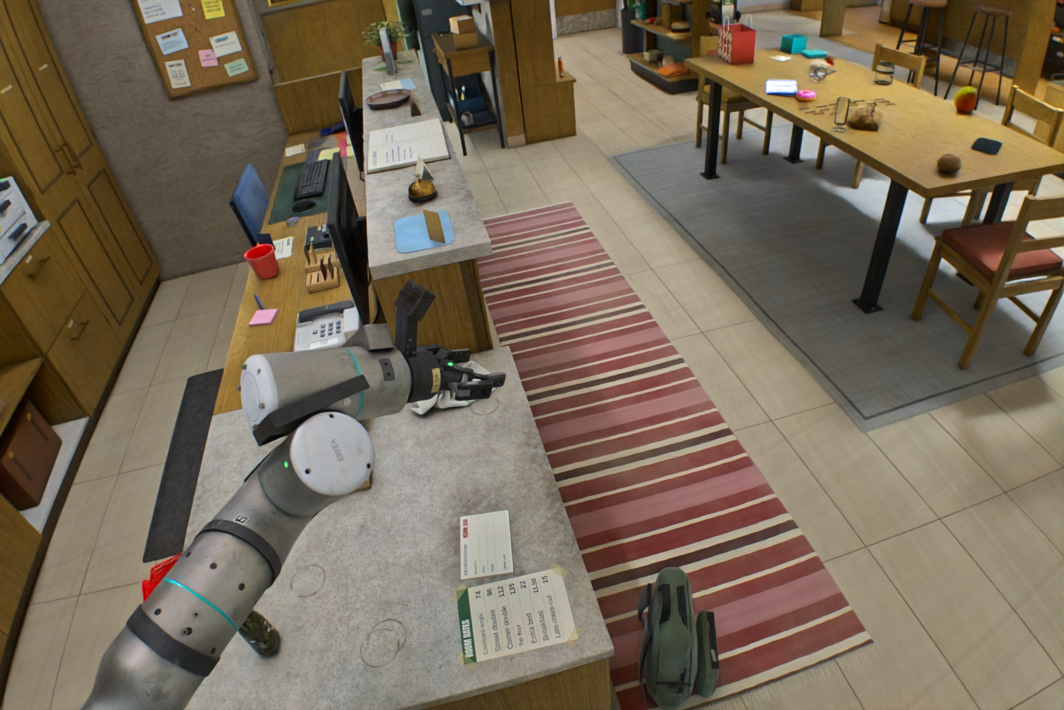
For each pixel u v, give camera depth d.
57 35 2.833
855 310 2.836
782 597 1.798
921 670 1.567
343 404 0.720
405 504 1.303
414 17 5.360
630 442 2.353
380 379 0.752
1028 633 1.584
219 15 3.007
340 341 1.746
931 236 3.278
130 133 3.253
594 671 1.055
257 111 3.378
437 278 1.512
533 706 1.094
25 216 2.475
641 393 2.559
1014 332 2.587
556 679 1.037
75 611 1.985
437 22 5.133
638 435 2.377
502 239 3.751
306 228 2.444
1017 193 3.599
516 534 1.215
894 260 3.129
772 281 3.092
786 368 2.588
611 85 6.069
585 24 8.155
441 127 2.149
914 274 3.013
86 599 2.023
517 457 1.373
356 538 1.247
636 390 2.577
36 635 1.911
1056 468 2.007
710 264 3.279
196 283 3.773
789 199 3.770
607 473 2.247
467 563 1.174
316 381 0.693
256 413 0.674
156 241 3.679
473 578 1.149
